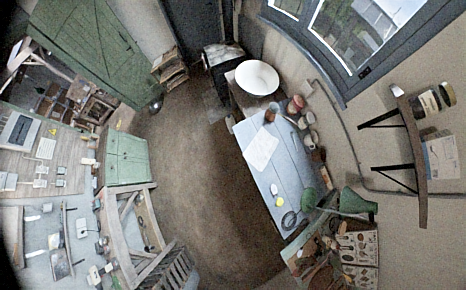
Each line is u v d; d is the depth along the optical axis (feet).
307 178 1.662
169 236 2.476
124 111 3.632
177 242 2.484
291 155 1.756
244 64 2.041
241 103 2.121
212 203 3.366
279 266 2.690
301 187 1.603
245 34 2.493
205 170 3.704
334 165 1.544
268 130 1.838
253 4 1.503
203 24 3.494
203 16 3.073
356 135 0.920
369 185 0.754
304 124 1.778
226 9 1.534
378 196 0.575
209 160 3.842
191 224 2.923
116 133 1.466
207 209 3.257
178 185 3.312
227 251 2.790
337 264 0.909
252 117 1.873
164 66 3.647
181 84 4.774
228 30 2.125
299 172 1.680
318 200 1.547
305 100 1.829
